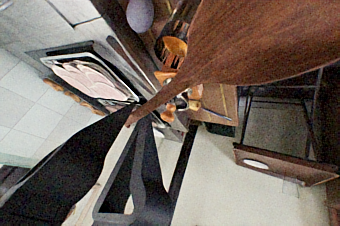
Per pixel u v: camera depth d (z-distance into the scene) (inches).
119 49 14.74
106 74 19.11
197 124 69.87
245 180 53.45
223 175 56.79
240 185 53.31
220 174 57.34
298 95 58.65
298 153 51.73
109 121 3.49
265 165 46.66
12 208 1.99
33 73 30.96
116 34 14.10
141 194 3.02
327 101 50.37
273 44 2.05
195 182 59.48
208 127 64.03
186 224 54.19
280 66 2.02
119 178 4.18
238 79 2.48
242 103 67.84
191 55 2.64
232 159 58.25
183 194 59.16
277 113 60.38
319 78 45.42
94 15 12.86
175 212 57.34
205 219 52.66
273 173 51.10
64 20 14.44
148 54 18.89
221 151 61.29
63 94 35.52
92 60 18.75
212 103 23.60
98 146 2.97
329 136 45.85
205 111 26.86
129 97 24.95
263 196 49.68
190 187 59.34
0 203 2.30
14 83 29.04
